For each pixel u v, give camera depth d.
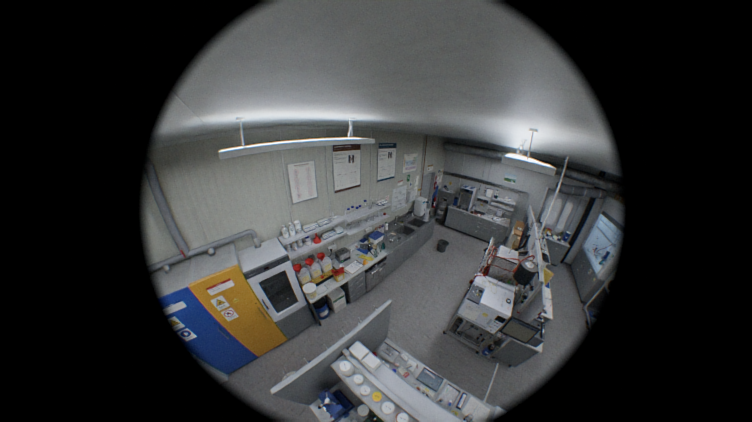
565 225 3.675
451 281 3.753
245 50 0.165
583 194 2.934
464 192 5.385
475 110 0.628
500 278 2.184
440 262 4.412
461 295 3.338
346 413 0.904
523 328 1.416
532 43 0.122
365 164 3.199
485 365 1.865
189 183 1.208
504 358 1.778
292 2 0.097
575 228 3.453
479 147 4.812
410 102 0.662
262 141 1.728
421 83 0.396
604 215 2.564
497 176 4.996
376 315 1.271
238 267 1.408
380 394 0.748
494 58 0.192
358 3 0.112
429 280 3.809
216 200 1.495
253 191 1.834
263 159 1.814
